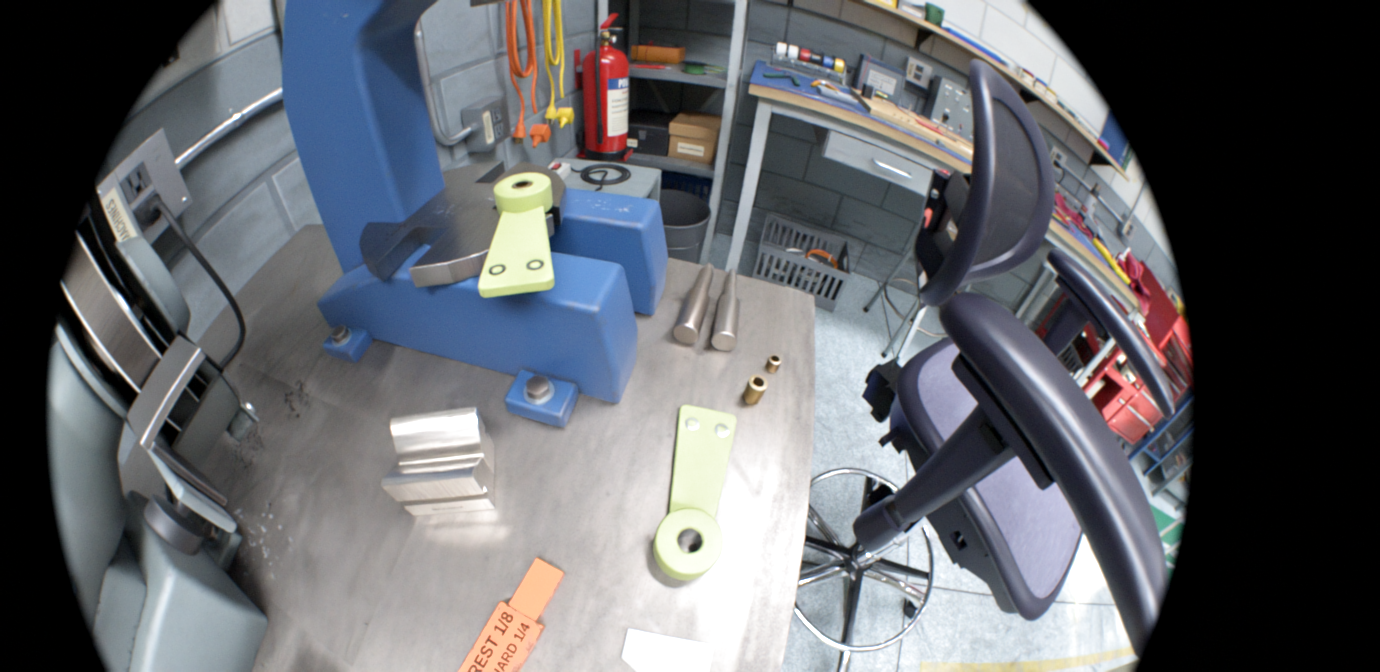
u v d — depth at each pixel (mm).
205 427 120
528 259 184
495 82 706
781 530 209
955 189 295
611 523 212
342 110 157
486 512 214
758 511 216
